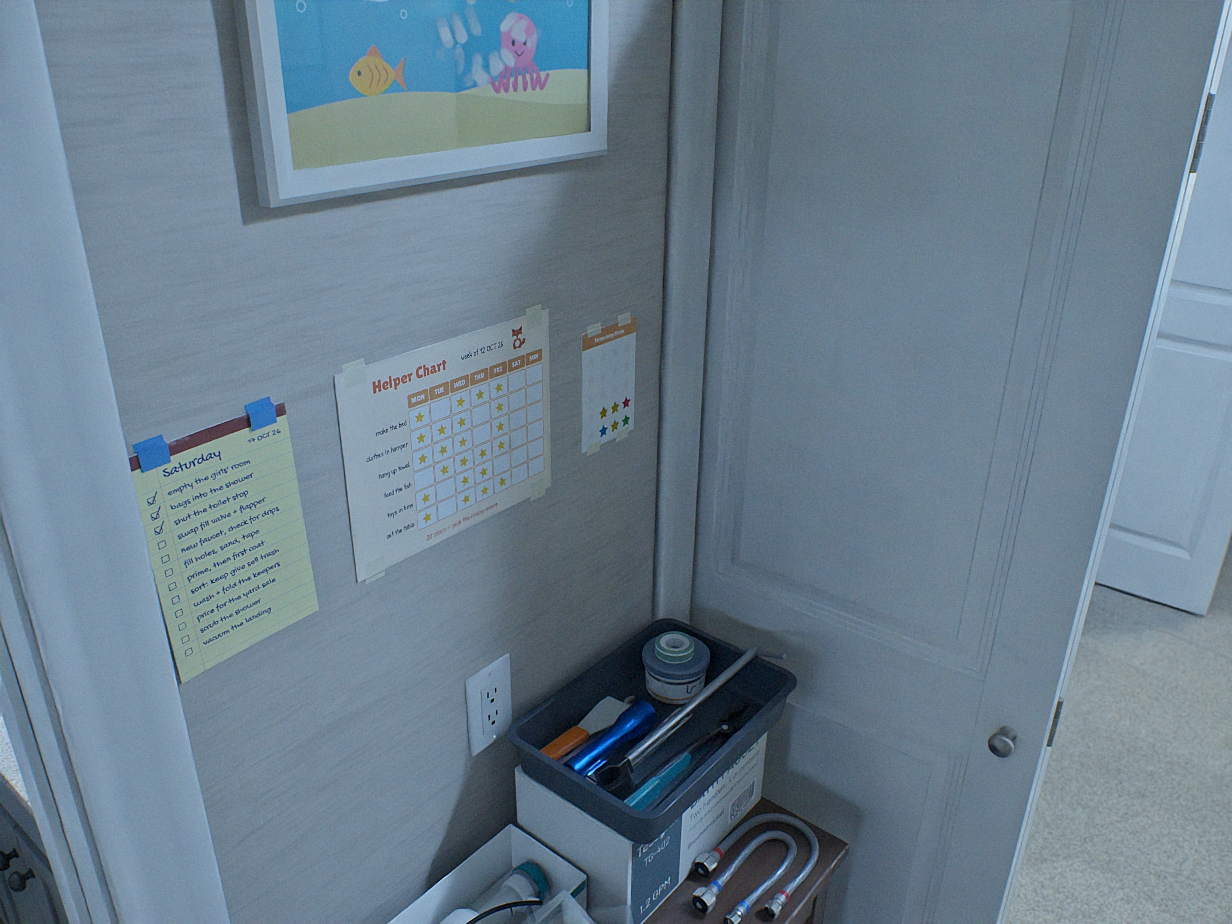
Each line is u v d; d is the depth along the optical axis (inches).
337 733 39.47
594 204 42.76
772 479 53.37
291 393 33.33
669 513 53.58
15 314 25.47
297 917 40.58
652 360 49.47
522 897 46.59
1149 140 37.28
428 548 40.63
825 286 47.70
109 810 31.73
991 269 42.62
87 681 30.01
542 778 46.18
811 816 59.81
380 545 38.40
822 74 44.32
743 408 53.33
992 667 48.82
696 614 59.97
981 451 45.61
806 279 48.19
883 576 51.09
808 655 55.71
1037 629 46.68
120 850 32.47
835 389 49.21
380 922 44.94
